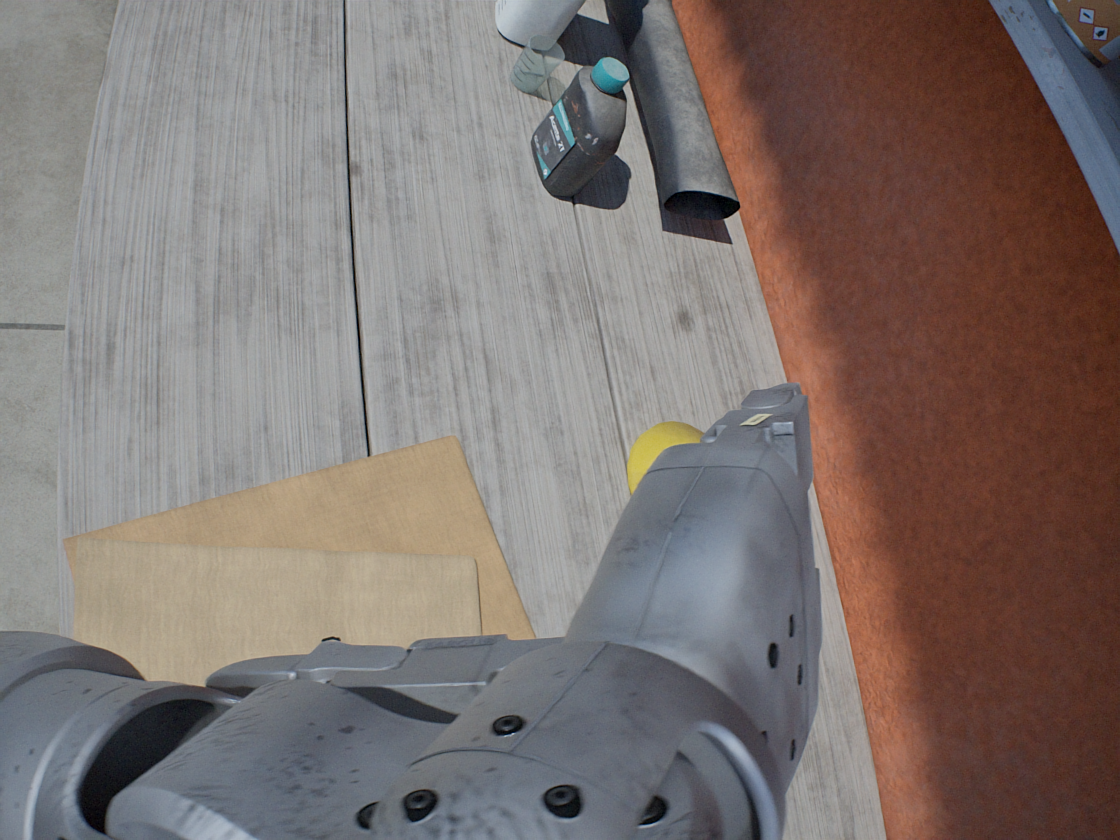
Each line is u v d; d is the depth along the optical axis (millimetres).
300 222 623
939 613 678
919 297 704
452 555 583
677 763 109
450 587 573
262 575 507
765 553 155
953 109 660
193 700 152
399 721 127
